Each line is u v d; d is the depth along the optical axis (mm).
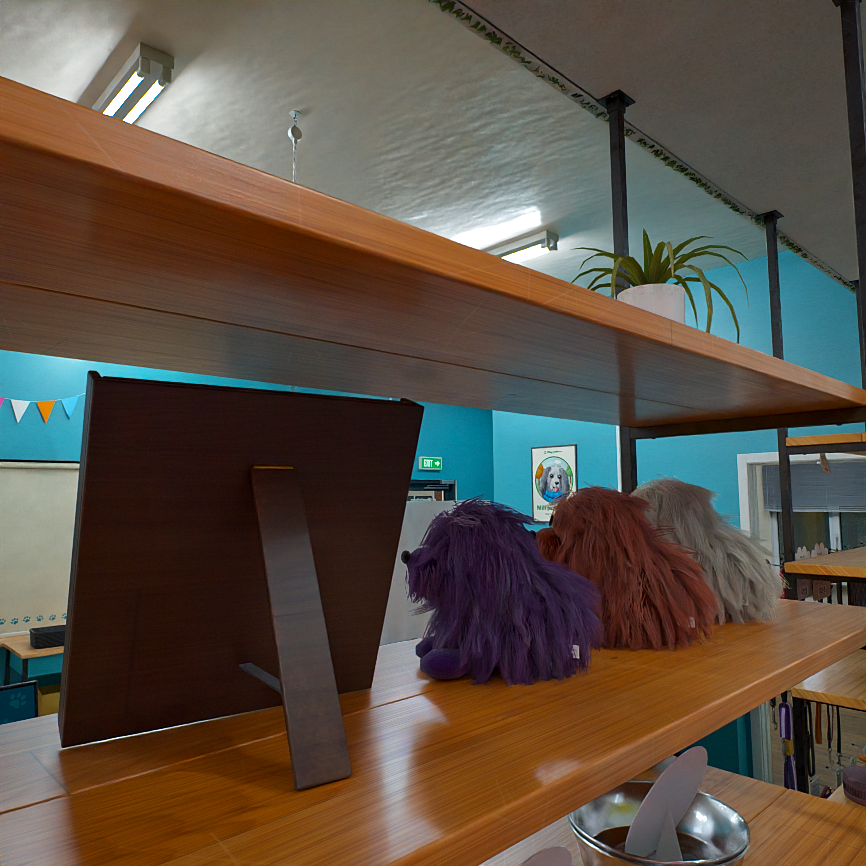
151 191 317
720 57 1384
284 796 467
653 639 890
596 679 755
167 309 513
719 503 4432
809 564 1953
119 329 572
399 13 2117
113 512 530
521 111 2663
